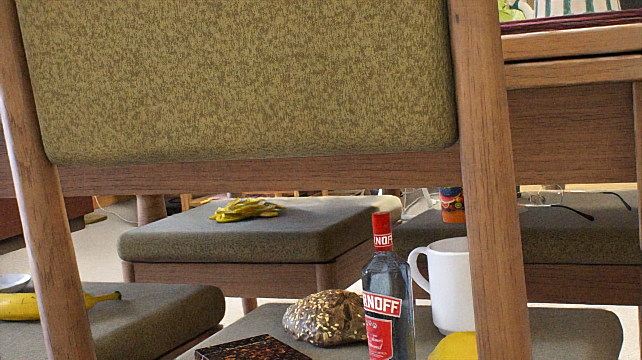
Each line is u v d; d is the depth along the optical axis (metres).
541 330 0.948
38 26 0.699
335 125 0.634
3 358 1.017
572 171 0.906
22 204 0.744
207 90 0.662
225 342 1.003
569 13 1.110
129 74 0.681
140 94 0.682
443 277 0.937
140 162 0.704
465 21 0.584
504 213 0.608
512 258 0.616
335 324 0.949
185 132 0.677
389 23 0.603
